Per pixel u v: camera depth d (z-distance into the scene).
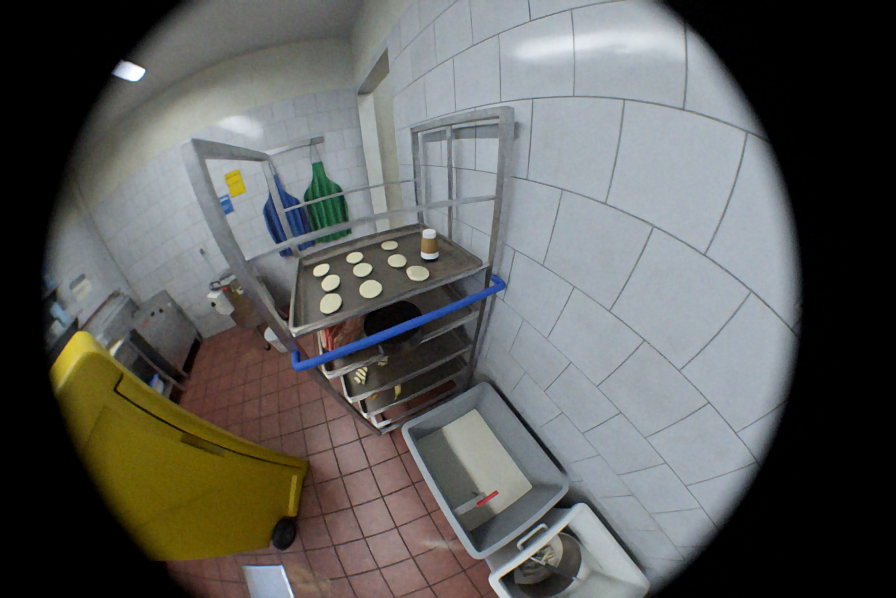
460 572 0.421
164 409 0.249
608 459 0.334
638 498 0.204
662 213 0.171
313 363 0.385
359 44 0.790
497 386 0.879
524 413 0.721
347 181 1.752
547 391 0.566
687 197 0.122
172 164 0.739
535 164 0.366
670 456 0.160
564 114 0.245
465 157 0.562
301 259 0.733
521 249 0.515
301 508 0.671
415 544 0.568
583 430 0.431
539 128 0.309
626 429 0.290
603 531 0.235
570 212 0.342
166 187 0.799
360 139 1.555
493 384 0.910
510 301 0.632
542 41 0.170
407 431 0.681
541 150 0.335
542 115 0.285
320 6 0.398
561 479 0.448
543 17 0.126
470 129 0.484
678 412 0.168
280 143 1.237
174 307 1.281
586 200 0.297
